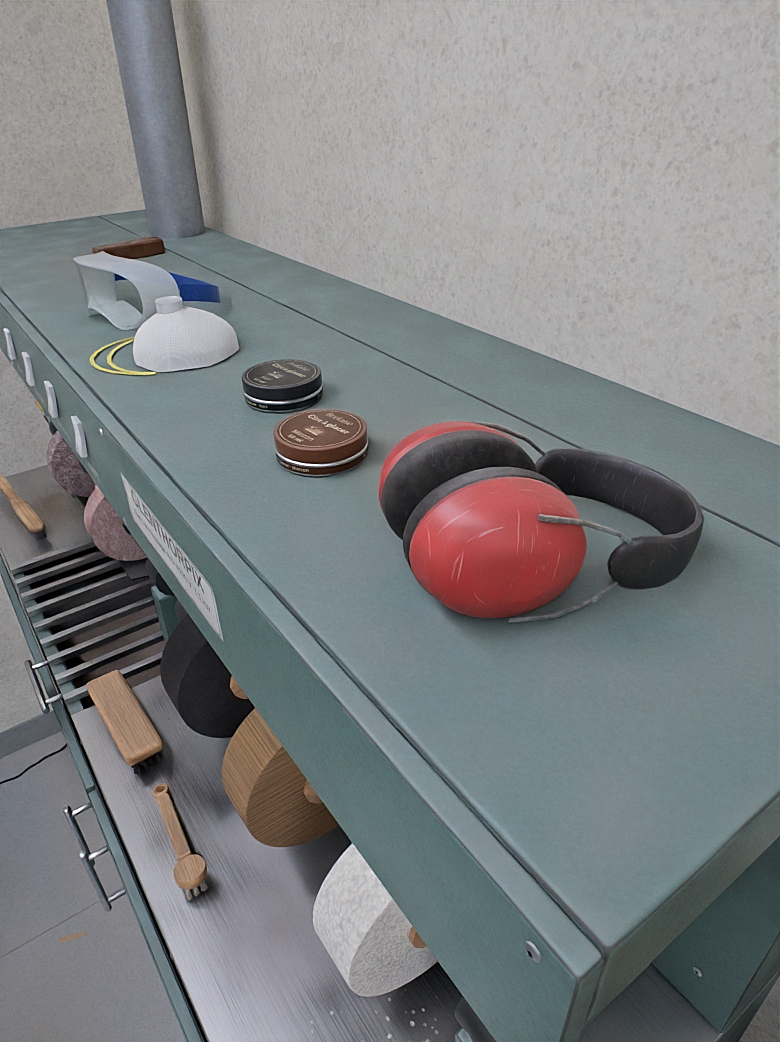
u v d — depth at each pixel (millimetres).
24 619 1474
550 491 364
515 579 355
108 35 1435
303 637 384
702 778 303
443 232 847
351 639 382
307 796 725
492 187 758
